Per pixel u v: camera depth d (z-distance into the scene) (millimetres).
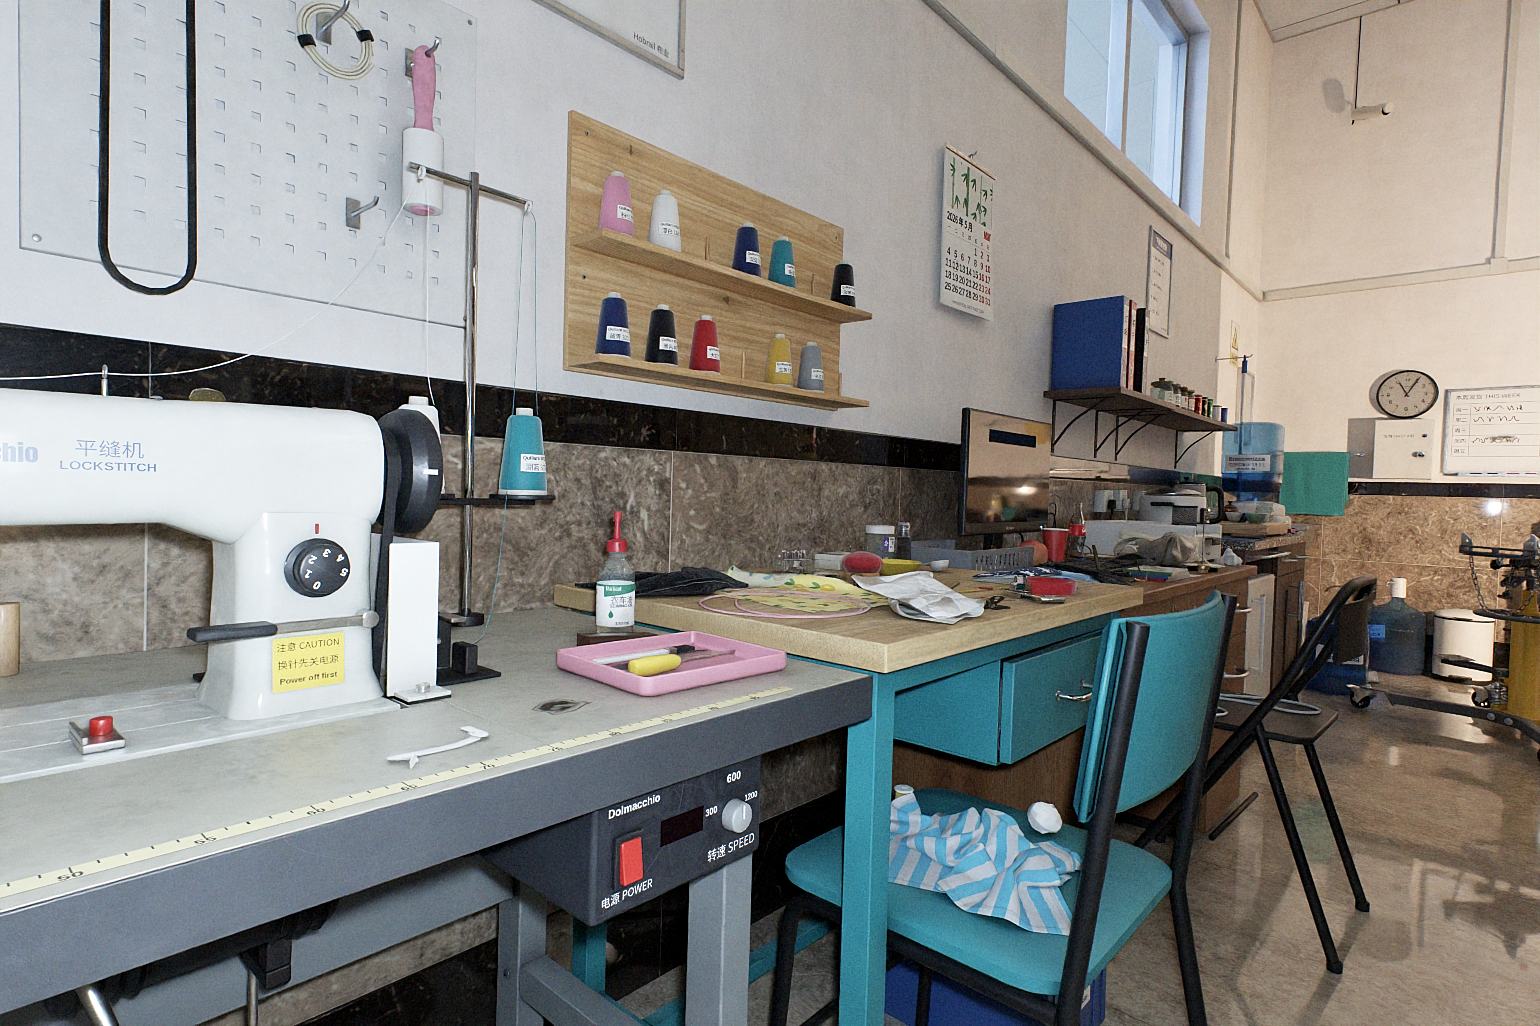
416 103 1103
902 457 2102
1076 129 2864
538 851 616
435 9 1160
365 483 653
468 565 1006
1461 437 4584
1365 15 4894
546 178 1322
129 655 791
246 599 600
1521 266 4416
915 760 1897
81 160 881
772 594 1215
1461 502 4580
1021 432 2328
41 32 855
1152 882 1034
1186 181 4218
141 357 914
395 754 529
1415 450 4628
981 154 2413
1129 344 2728
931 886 991
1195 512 3110
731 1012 777
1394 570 4776
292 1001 1069
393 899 899
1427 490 4670
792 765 1828
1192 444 3960
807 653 926
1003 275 2552
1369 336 4872
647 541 1485
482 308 1248
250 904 397
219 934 388
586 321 1374
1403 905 1924
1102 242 3170
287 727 579
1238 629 2395
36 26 852
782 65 1739
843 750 1974
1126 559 2344
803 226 1791
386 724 593
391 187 1124
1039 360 2780
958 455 2323
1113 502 3143
